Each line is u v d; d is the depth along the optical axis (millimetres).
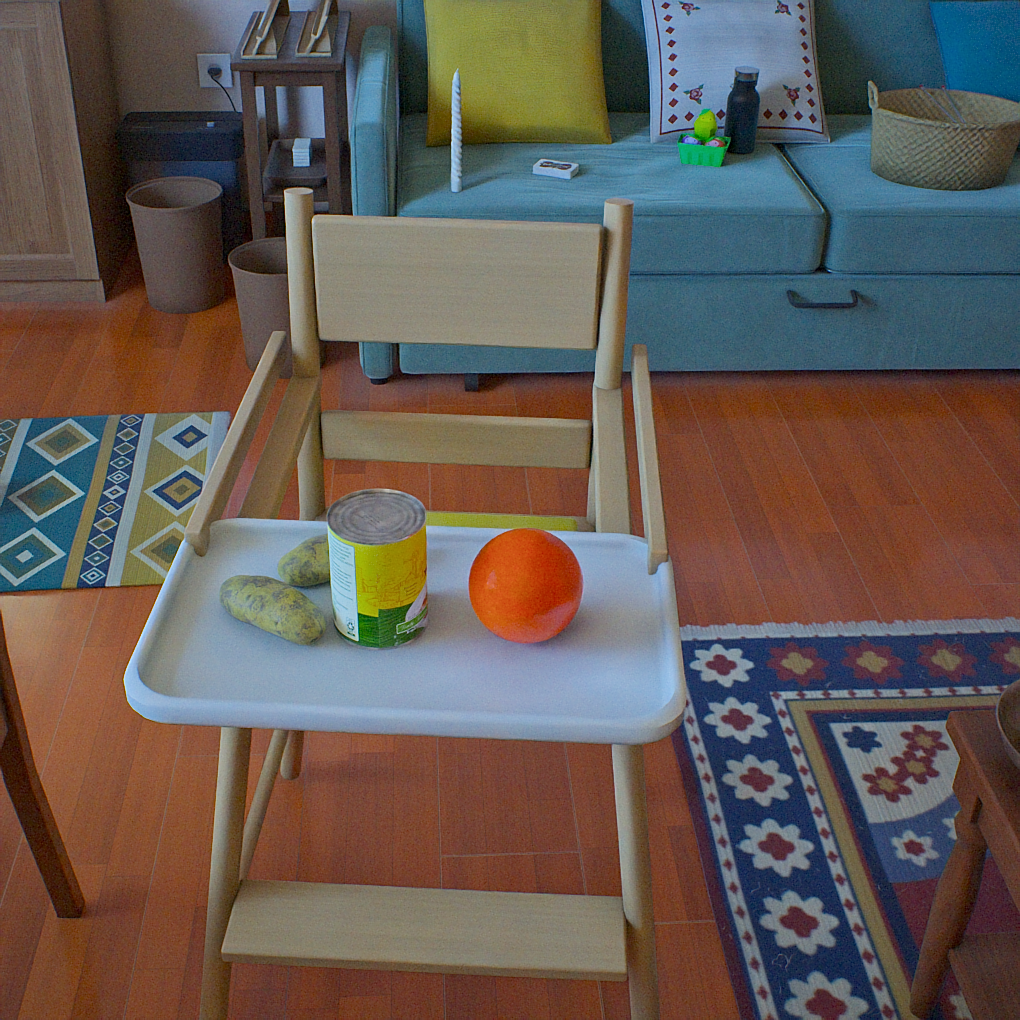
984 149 2786
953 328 2901
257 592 1034
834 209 2764
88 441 2716
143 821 1843
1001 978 1473
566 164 2880
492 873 1779
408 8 3174
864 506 2576
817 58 3300
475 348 2853
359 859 1795
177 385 2939
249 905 1333
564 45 3043
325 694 986
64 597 2275
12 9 2891
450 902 1342
